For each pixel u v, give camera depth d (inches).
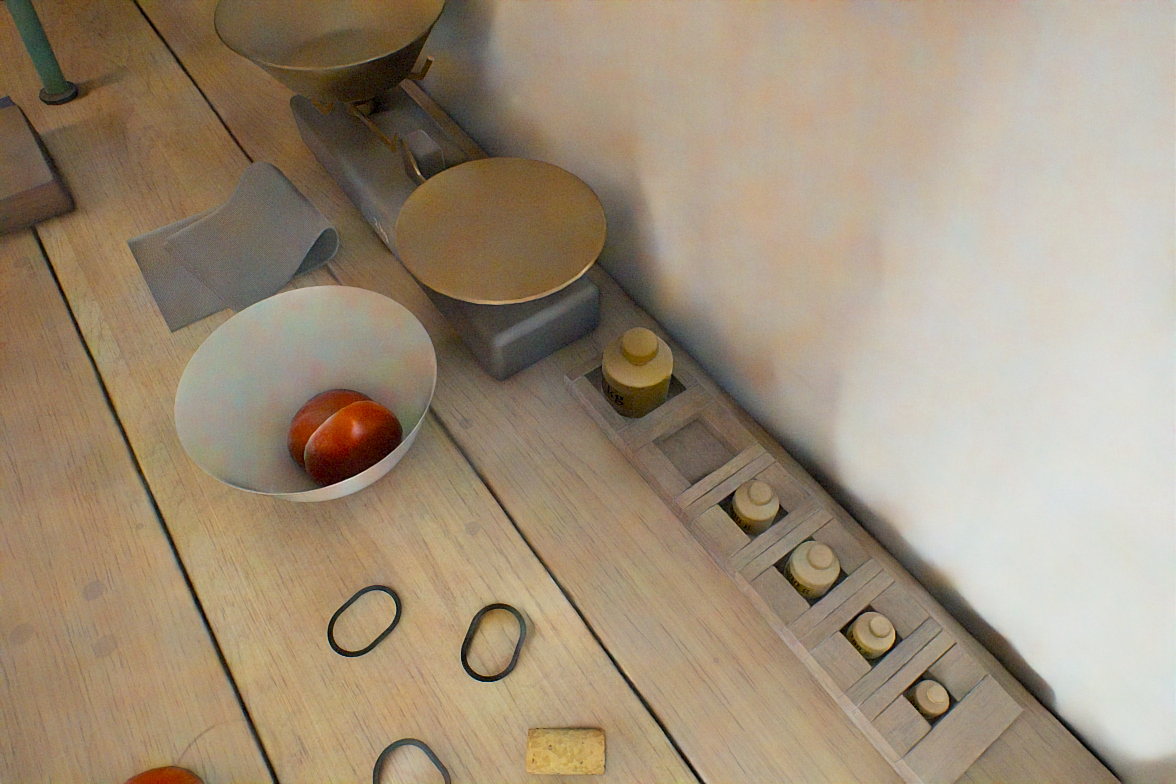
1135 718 15.97
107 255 26.23
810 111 15.25
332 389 22.11
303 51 26.23
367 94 24.41
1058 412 13.86
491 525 20.51
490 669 18.32
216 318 24.64
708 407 21.91
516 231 21.32
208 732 17.42
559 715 17.73
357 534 20.31
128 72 32.61
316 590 19.40
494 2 23.71
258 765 17.03
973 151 12.74
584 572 19.77
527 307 21.87
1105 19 10.21
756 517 19.32
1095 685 16.47
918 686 17.32
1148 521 13.41
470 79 27.98
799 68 14.95
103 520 20.45
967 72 12.16
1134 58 10.15
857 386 18.21
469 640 18.63
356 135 26.39
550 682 18.16
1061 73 11.00
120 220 27.26
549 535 20.37
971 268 13.90
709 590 19.53
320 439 19.00
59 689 17.92
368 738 17.39
